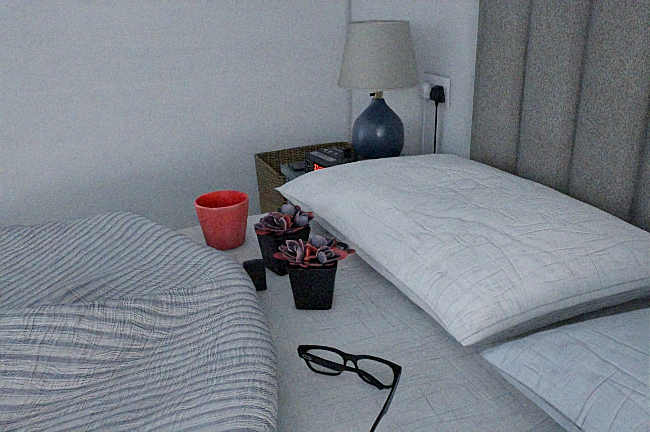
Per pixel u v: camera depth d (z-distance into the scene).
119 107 2.055
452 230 0.909
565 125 1.225
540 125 1.277
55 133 2.006
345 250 0.961
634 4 1.016
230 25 2.101
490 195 1.020
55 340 0.665
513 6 1.299
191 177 2.234
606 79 1.094
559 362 0.634
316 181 1.240
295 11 2.170
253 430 0.608
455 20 1.639
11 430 0.621
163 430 0.613
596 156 1.147
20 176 2.010
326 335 0.896
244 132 2.252
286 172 1.827
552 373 0.633
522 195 1.005
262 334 0.792
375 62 1.633
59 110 1.986
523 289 0.795
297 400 0.760
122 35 1.982
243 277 0.905
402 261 0.913
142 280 0.933
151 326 0.761
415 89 1.897
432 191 1.104
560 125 1.231
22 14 1.853
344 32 2.267
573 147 1.231
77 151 2.052
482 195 1.028
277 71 2.221
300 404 0.752
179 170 2.208
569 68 1.185
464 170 1.187
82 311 0.707
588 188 1.179
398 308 0.963
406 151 2.019
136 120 2.091
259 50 2.169
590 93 1.137
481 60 1.435
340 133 2.403
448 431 0.699
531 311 0.790
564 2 1.160
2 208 2.022
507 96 1.368
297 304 0.963
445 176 1.169
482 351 0.714
